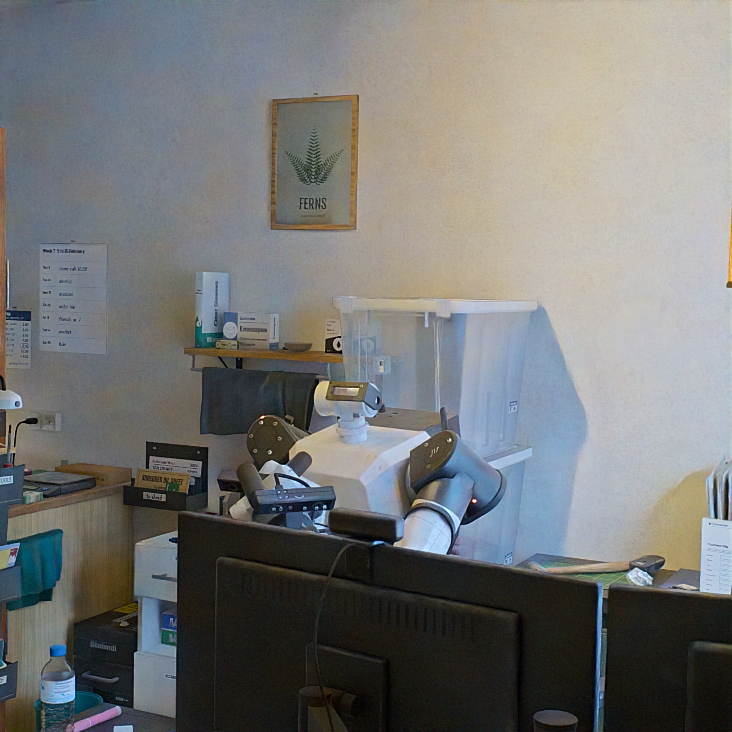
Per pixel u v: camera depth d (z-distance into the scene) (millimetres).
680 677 1111
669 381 3315
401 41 3622
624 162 3339
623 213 3348
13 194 4341
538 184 3454
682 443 3308
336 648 1282
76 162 4204
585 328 3414
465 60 3534
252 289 3907
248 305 3917
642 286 3335
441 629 1212
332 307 3777
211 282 3830
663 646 1115
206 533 1413
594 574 3230
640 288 3338
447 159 3576
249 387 3708
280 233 3848
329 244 3770
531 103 3450
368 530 1273
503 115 3490
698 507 3298
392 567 1265
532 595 1172
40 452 4349
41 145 4270
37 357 4331
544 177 3445
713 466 3274
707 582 2963
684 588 3004
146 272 4094
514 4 3457
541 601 1167
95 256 4175
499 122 3497
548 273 3455
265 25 3832
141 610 3666
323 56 3744
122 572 4116
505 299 3518
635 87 3314
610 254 3370
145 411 4127
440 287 3608
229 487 2082
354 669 1262
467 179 3551
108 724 2158
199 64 3952
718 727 1085
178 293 4039
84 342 4217
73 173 4212
